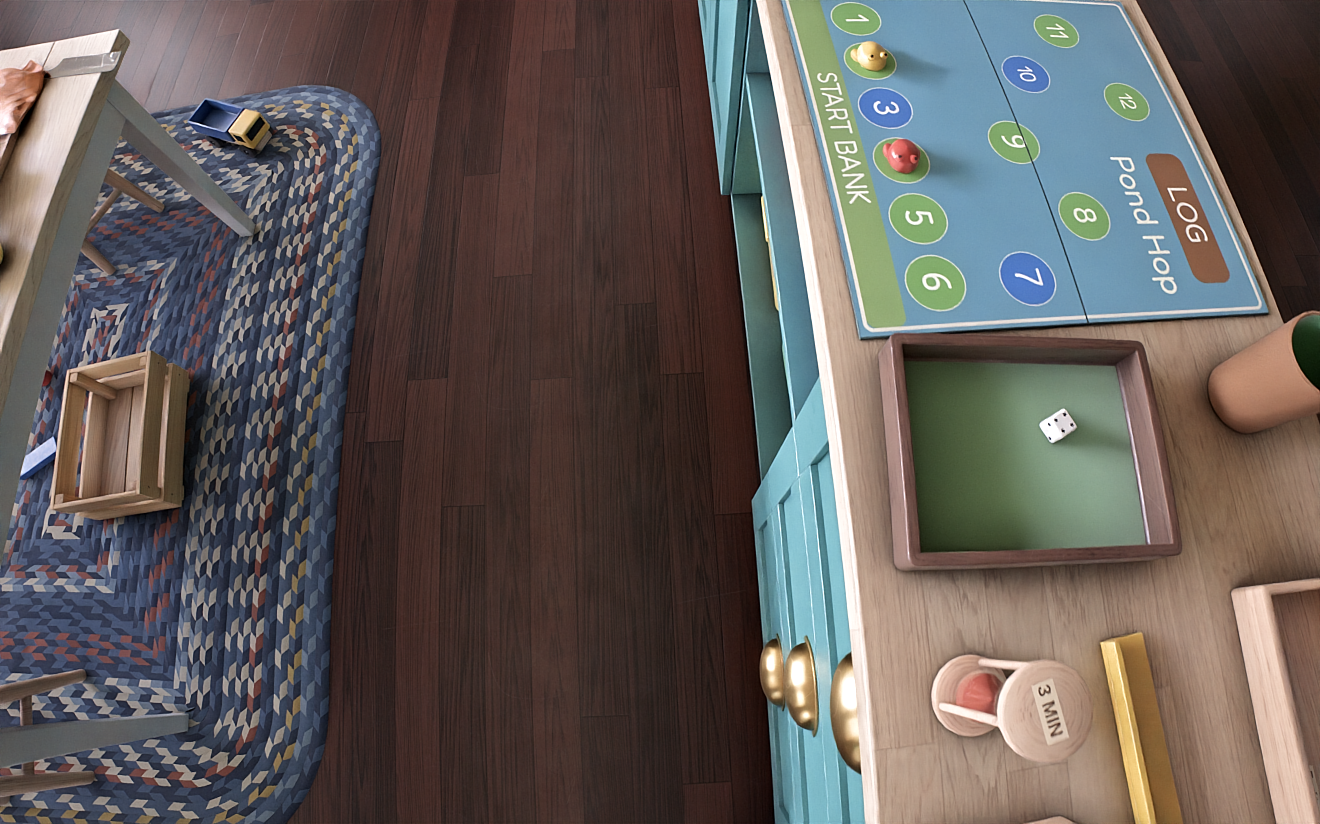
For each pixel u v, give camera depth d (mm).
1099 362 438
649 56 1559
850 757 423
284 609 1153
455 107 1524
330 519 1207
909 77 532
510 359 1306
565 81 1539
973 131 512
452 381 1295
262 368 1311
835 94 526
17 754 744
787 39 551
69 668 1114
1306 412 368
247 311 1356
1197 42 1582
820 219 489
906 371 441
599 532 1194
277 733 1079
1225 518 407
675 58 1554
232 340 1335
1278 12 1628
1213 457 422
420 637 1140
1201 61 1557
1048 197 491
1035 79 532
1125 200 490
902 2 564
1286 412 377
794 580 783
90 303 1383
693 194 1420
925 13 559
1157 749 357
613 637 1135
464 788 1054
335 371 1305
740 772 1056
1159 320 456
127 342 1346
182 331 1347
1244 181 1423
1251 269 468
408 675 1118
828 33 550
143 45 1680
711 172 1438
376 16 1652
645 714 1092
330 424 1269
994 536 404
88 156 927
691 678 1109
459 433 1260
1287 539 400
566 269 1368
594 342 1313
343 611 1155
